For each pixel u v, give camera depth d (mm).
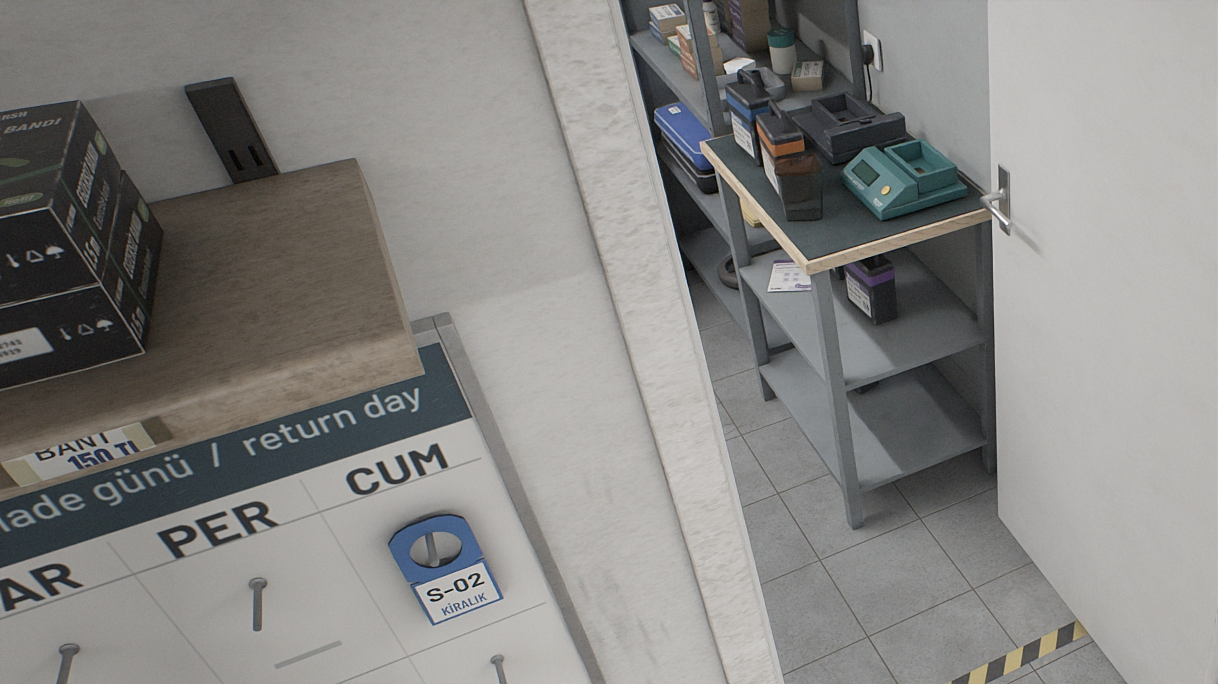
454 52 714
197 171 678
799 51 3246
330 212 648
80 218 514
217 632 843
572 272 844
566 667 1053
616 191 812
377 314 563
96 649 801
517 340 853
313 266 601
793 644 2623
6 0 588
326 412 789
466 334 829
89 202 533
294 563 844
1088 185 1913
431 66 712
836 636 2640
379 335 548
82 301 512
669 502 1026
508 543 936
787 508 2986
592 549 1010
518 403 885
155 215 649
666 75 3122
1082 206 1958
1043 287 2213
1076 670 2550
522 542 943
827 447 2968
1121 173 1803
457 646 971
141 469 745
